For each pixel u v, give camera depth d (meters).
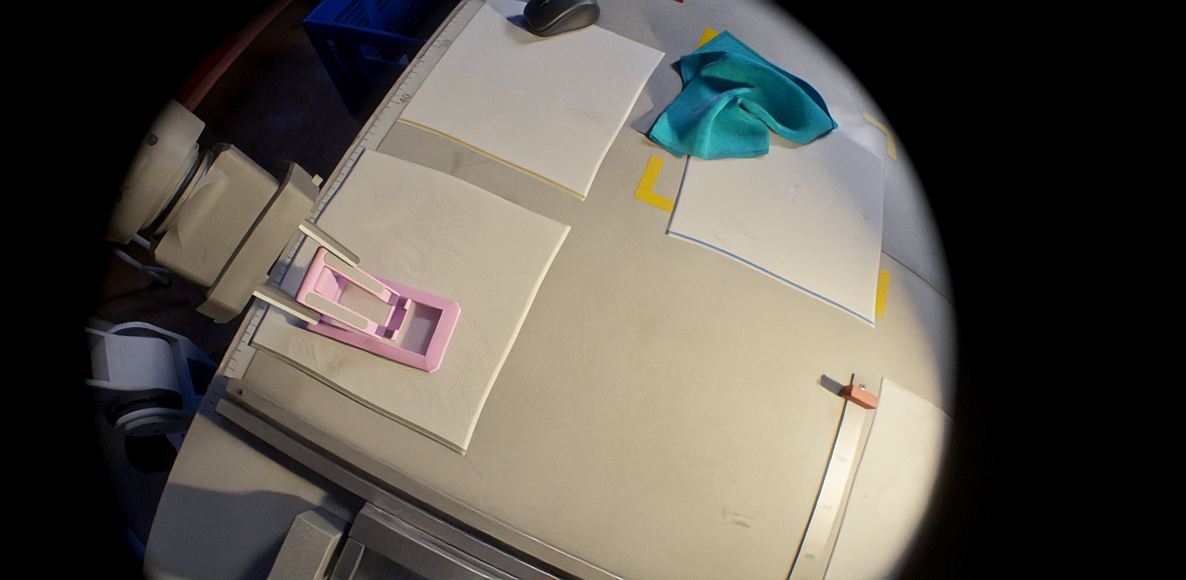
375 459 0.334
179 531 0.333
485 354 0.360
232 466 0.345
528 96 0.416
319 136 1.396
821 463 0.339
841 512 0.329
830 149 0.402
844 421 0.343
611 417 0.350
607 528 0.332
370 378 0.357
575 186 0.393
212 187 0.197
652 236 0.382
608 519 0.334
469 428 0.348
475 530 0.331
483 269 0.375
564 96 0.415
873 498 0.330
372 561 0.318
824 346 0.359
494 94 0.417
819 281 0.371
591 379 0.356
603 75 0.421
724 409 0.350
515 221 0.384
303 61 1.480
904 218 0.386
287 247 0.386
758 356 0.358
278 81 1.462
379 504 0.327
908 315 0.364
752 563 0.324
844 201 0.388
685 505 0.335
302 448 0.336
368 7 0.772
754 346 0.360
